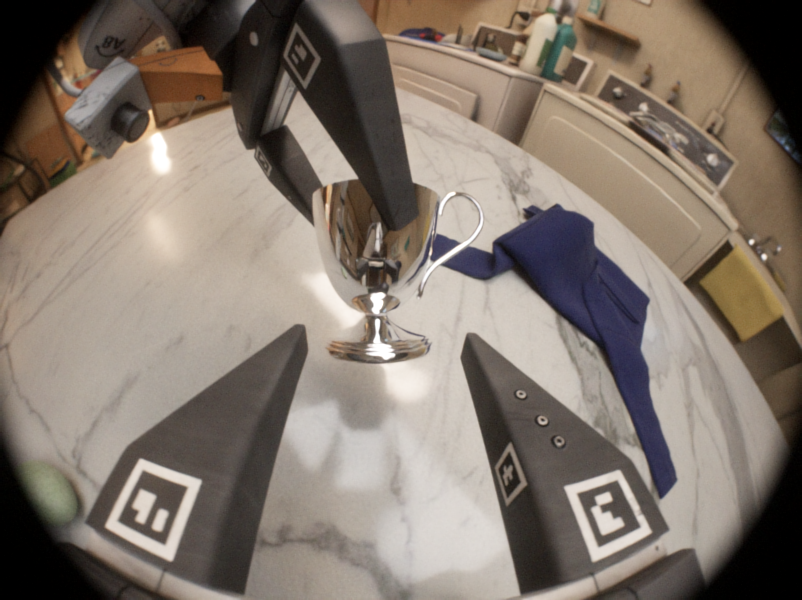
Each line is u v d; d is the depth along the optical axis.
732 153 0.554
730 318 0.518
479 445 0.210
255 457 0.052
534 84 0.690
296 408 0.207
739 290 0.472
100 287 0.227
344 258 0.121
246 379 0.069
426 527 0.166
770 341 0.395
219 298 0.253
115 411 0.162
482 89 0.722
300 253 0.303
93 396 0.161
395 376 0.237
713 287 0.558
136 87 0.066
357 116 0.076
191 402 0.057
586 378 0.260
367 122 0.078
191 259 0.275
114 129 0.067
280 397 0.072
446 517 0.172
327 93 0.075
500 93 0.685
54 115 1.055
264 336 0.239
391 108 0.082
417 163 0.464
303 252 0.304
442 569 0.146
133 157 0.407
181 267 0.266
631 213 0.603
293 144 0.148
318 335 0.249
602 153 0.594
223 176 0.378
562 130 0.655
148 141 0.454
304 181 0.155
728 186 0.633
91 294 0.219
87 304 0.210
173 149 0.428
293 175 0.151
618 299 0.332
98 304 0.215
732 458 0.195
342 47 0.060
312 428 0.200
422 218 0.122
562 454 0.053
